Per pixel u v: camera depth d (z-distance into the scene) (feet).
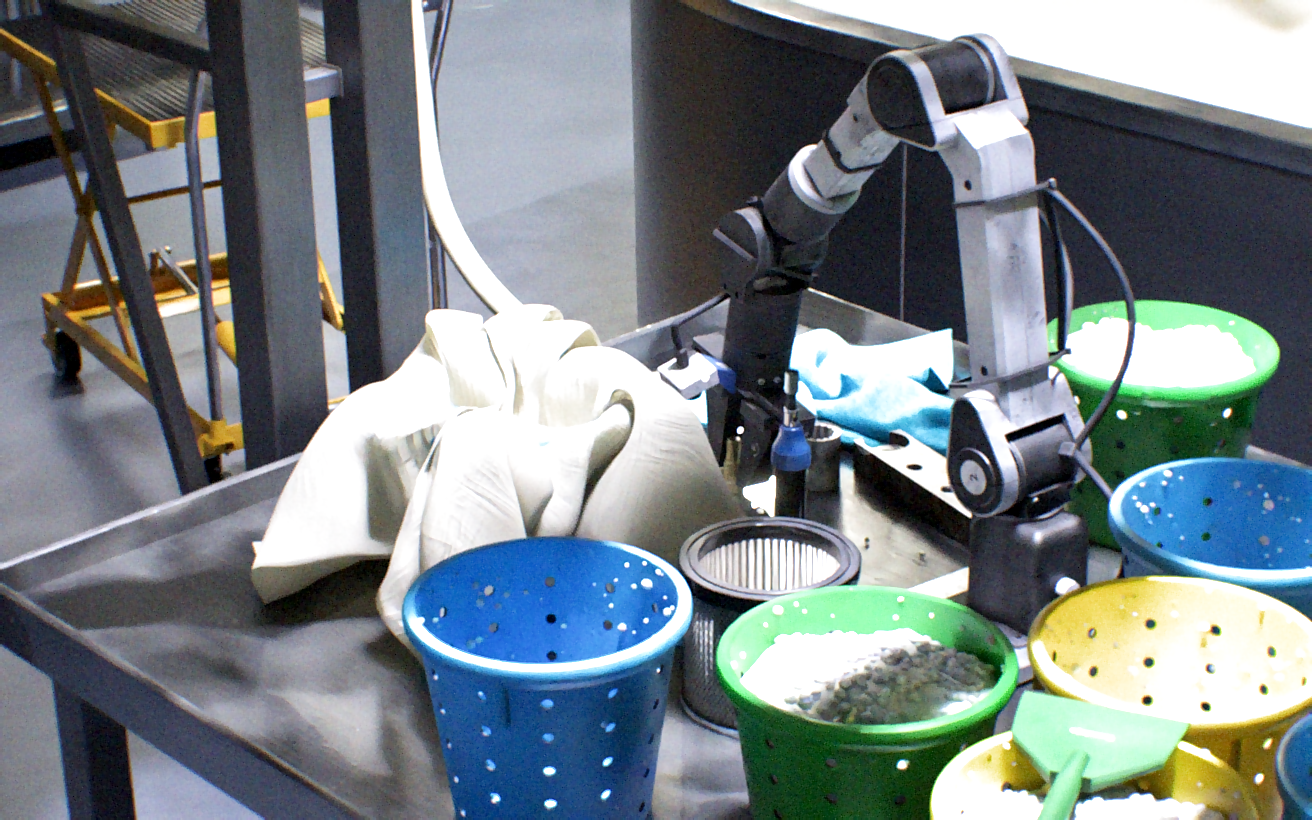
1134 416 6.735
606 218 17.734
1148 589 5.710
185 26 14.496
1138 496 6.172
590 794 5.584
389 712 6.228
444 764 6.014
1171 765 5.094
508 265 16.924
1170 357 6.807
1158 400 6.664
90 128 8.311
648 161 12.939
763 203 6.856
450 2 12.918
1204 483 6.268
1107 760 4.991
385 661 6.452
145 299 8.406
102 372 15.373
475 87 20.637
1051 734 5.089
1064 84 10.417
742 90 11.801
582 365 6.836
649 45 12.638
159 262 17.077
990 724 5.328
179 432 8.461
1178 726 5.127
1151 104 10.151
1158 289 10.360
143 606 6.720
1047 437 6.358
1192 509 6.281
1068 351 6.428
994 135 6.149
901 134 6.218
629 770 5.620
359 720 6.195
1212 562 6.326
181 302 14.487
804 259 6.890
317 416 7.590
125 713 6.316
